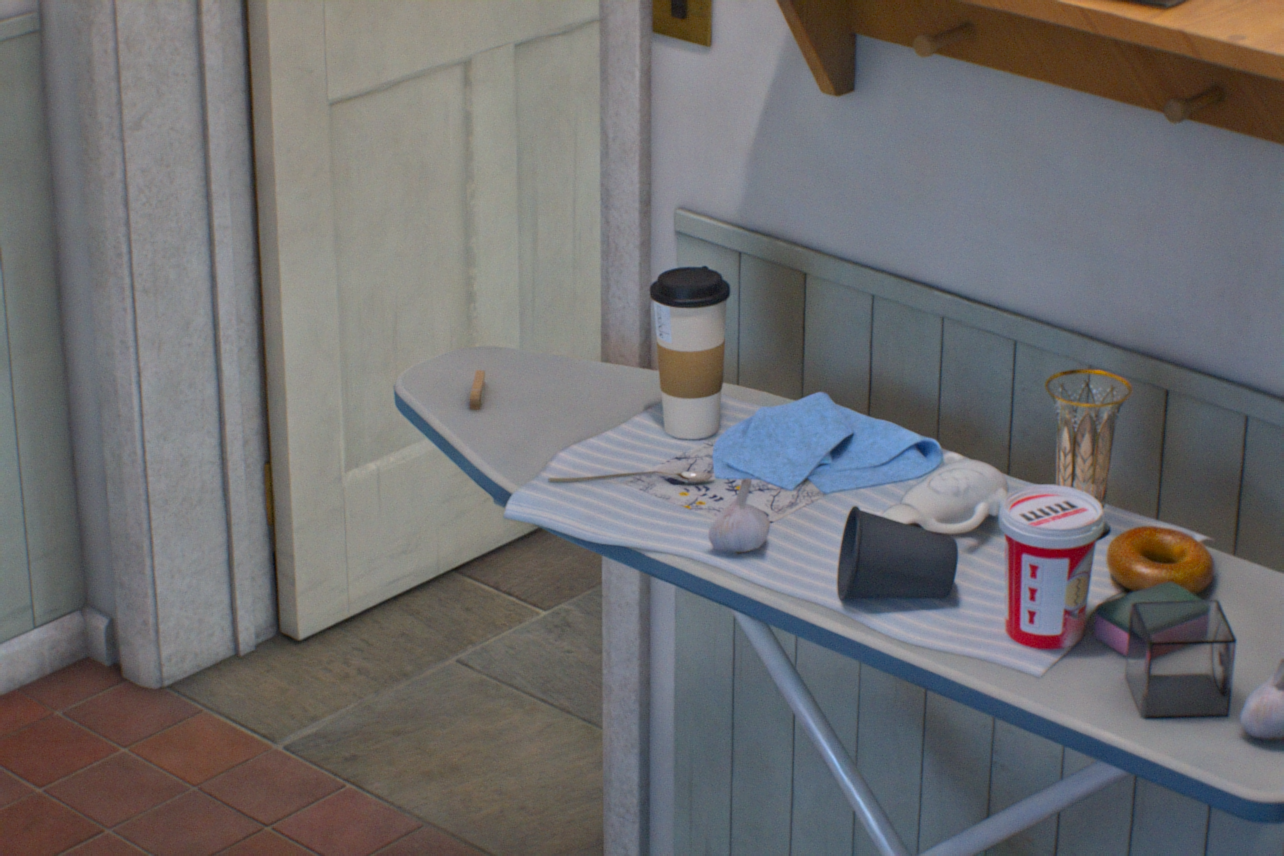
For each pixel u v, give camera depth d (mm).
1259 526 3062
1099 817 3331
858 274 3322
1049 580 2748
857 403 3390
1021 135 3125
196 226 4328
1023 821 2938
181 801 4242
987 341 3233
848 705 3546
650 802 3852
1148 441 3126
